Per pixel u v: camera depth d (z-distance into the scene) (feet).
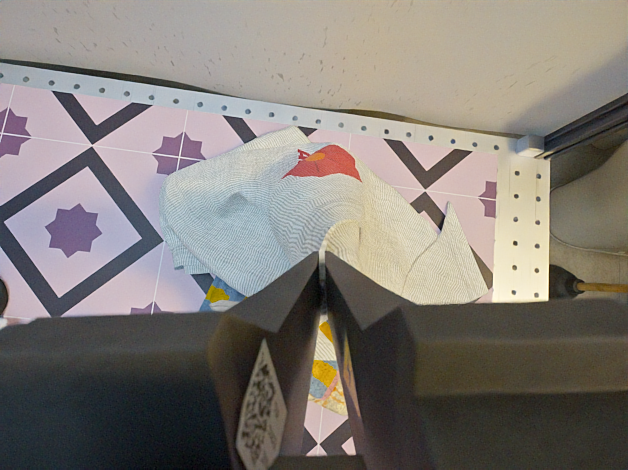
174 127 1.100
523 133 1.196
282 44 0.848
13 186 1.034
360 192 0.753
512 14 0.698
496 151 1.189
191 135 1.101
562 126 1.118
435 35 0.794
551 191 3.673
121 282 1.022
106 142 1.075
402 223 1.071
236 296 0.932
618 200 2.502
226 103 1.133
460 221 1.135
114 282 1.021
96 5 0.824
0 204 1.024
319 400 0.958
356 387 0.212
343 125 1.163
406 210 1.070
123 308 1.013
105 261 1.027
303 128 1.135
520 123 1.126
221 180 0.899
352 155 0.992
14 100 1.070
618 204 2.513
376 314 0.196
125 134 1.084
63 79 1.099
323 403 0.956
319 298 0.325
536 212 1.170
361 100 1.108
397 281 0.949
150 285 1.028
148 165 1.076
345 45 0.836
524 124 1.131
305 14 0.743
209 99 1.130
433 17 0.742
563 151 1.114
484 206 1.149
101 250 1.030
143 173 1.072
